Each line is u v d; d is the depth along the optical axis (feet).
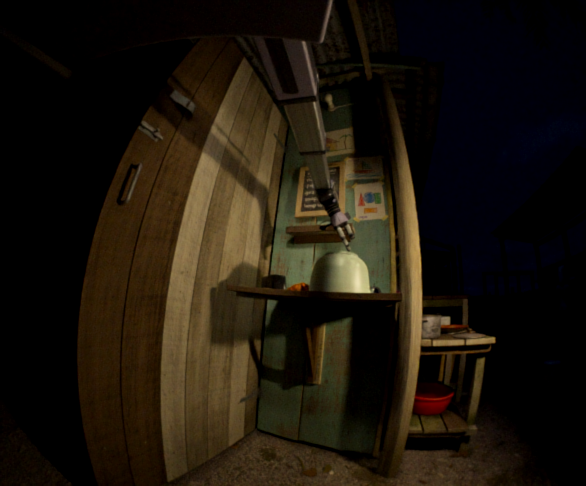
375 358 2.962
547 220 8.405
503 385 4.087
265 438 3.014
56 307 6.914
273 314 3.797
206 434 2.175
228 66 2.823
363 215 3.685
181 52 3.787
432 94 3.910
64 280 7.574
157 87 4.782
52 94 3.466
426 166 6.561
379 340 3.024
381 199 3.639
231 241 3.087
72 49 2.429
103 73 3.689
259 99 3.769
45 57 1.982
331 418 2.882
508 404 2.968
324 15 0.497
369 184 3.802
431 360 4.897
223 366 2.729
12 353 1.972
